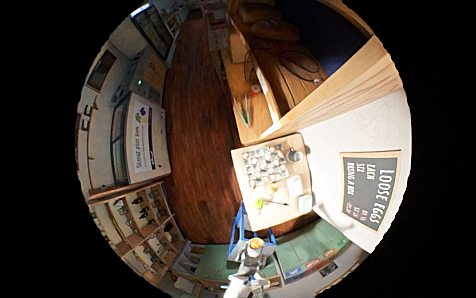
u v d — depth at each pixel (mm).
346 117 286
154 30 679
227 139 1481
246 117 592
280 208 623
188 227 1293
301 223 1316
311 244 782
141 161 809
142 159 833
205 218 1331
